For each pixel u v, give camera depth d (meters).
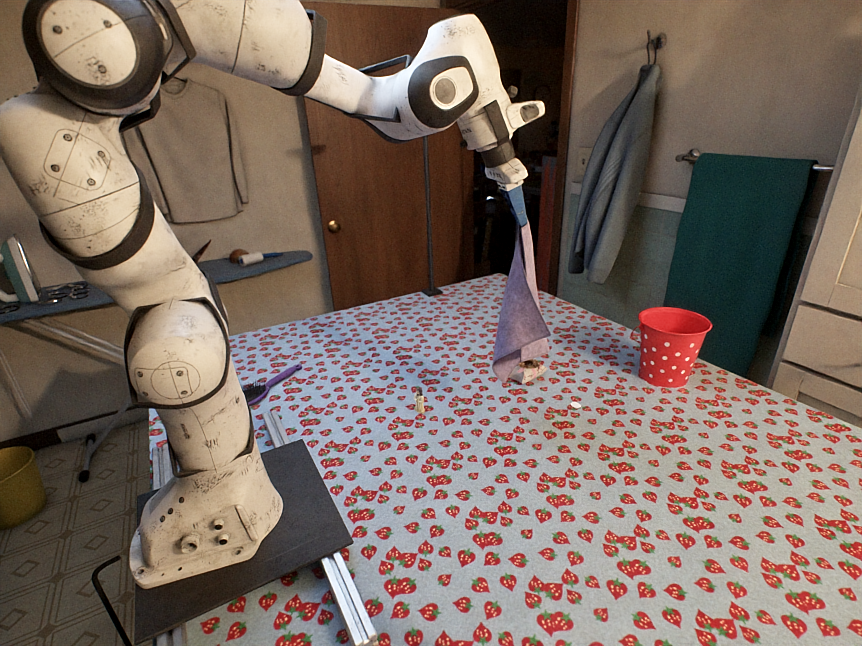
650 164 1.737
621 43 1.722
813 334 1.126
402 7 2.383
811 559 0.703
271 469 0.870
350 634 0.597
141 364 0.510
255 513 0.711
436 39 0.651
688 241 1.585
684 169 1.628
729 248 1.460
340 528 0.741
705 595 0.658
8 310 1.888
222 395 0.606
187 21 0.485
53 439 2.451
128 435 2.514
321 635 0.626
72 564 1.793
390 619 0.643
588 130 1.948
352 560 0.729
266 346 1.414
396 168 2.679
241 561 0.692
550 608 0.649
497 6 4.658
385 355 1.335
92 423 2.512
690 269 1.593
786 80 1.310
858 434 0.956
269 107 2.400
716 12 1.423
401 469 0.910
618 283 1.995
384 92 0.695
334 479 0.891
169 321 0.541
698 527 0.763
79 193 0.481
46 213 0.486
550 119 8.628
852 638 0.599
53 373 2.348
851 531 0.746
